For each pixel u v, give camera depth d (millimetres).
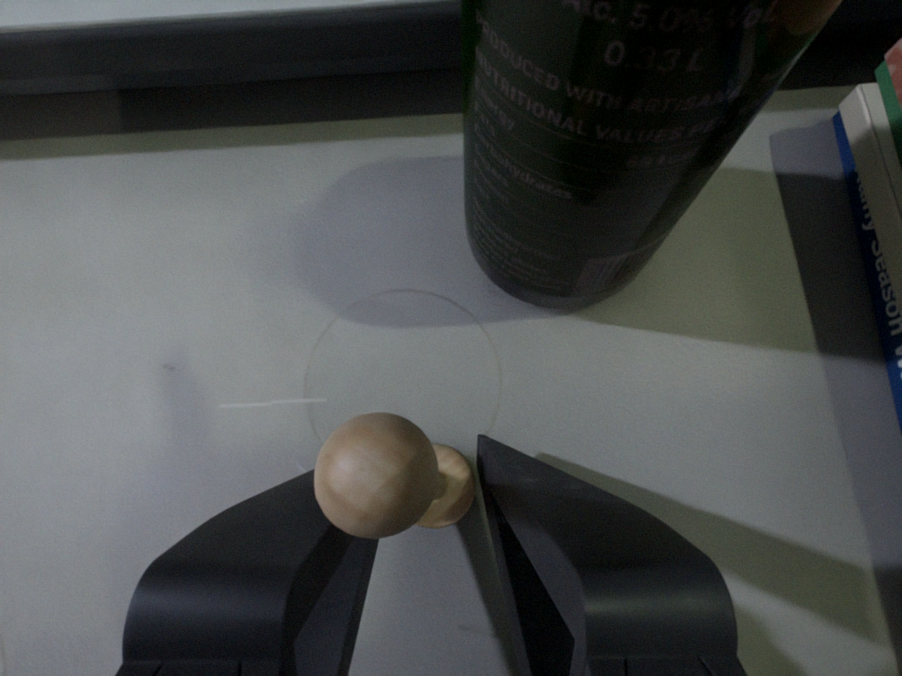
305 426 160
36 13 151
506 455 122
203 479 158
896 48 144
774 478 151
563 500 93
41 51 154
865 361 158
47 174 187
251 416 162
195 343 169
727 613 67
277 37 153
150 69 162
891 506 148
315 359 166
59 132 191
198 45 154
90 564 153
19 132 192
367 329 167
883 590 143
